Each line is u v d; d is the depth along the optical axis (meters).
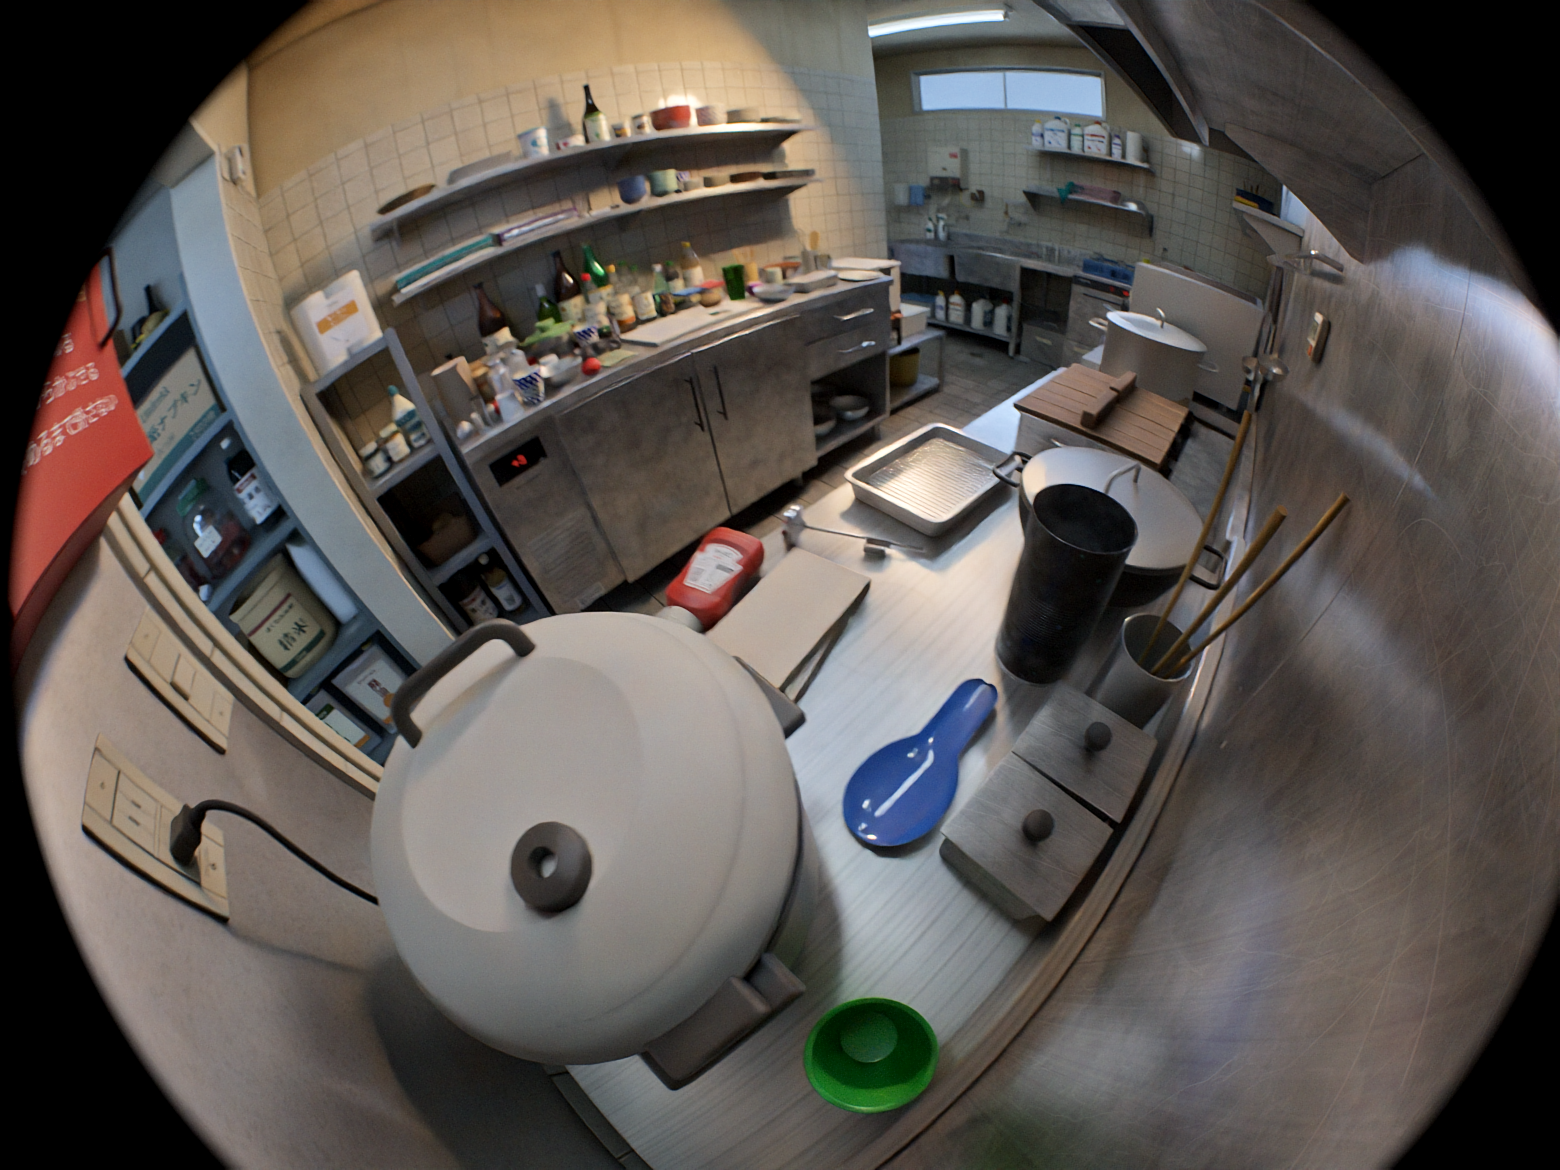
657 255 1.552
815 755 0.479
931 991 0.321
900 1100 0.199
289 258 0.564
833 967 0.344
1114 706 0.412
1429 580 0.079
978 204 2.817
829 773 0.465
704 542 0.629
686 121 1.077
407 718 0.228
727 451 1.681
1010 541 0.655
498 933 0.164
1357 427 0.183
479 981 0.152
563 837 0.187
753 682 0.289
